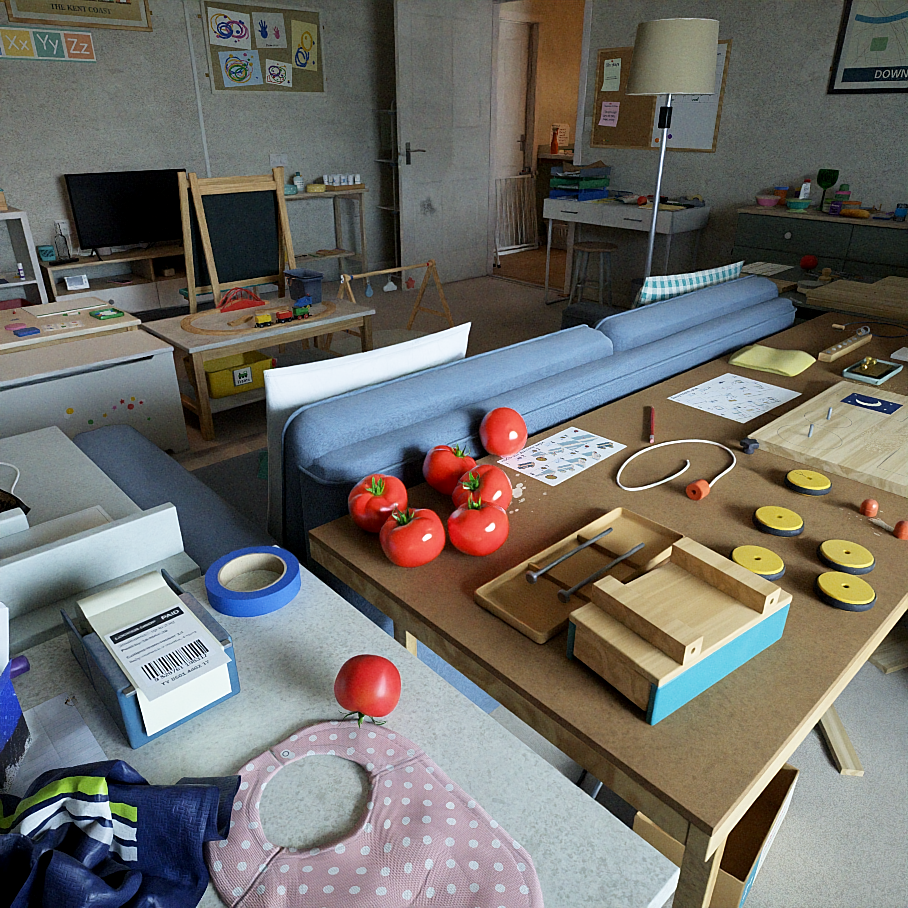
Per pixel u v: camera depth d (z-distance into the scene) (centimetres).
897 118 356.7
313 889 53.0
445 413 122.4
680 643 65.8
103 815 50.2
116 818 52.8
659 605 74.5
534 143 692.3
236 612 81.6
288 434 109.0
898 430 125.9
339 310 334.4
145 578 75.4
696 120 430.6
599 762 66.2
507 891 52.7
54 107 417.9
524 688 71.8
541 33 652.5
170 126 464.4
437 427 116.7
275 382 113.7
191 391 318.2
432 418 120.4
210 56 465.0
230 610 81.7
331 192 510.4
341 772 62.7
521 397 129.5
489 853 55.5
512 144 685.6
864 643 78.0
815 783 147.7
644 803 63.2
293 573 85.5
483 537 88.4
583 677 73.3
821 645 77.7
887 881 128.9
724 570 76.1
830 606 83.8
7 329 282.1
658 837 125.7
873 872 130.4
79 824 50.6
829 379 155.2
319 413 109.0
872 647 81.8
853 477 112.6
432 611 82.9
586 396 139.2
